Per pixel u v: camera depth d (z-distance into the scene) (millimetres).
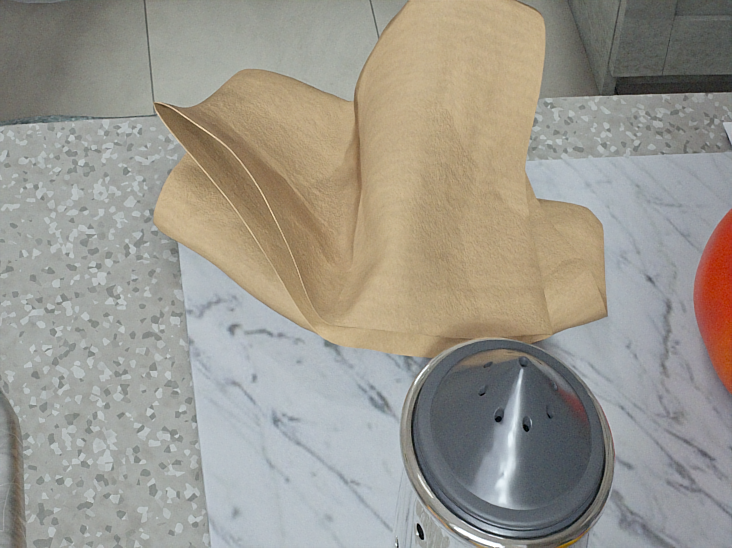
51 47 2013
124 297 500
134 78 1996
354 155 529
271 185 491
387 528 457
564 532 371
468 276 488
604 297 515
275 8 2107
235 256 495
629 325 515
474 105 496
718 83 2126
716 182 560
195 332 492
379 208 483
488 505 370
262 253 495
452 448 375
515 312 489
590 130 572
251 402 479
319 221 512
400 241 476
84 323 492
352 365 492
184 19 2073
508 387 372
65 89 1970
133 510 454
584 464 379
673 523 470
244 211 482
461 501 370
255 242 497
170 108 497
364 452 473
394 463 471
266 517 455
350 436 475
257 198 502
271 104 539
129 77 1996
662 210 548
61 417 470
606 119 577
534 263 499
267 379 484
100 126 544
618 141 570
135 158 537
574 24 2161
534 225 517
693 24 2011
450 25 494
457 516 370
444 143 489
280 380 485
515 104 504
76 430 468
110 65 2005
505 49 500
